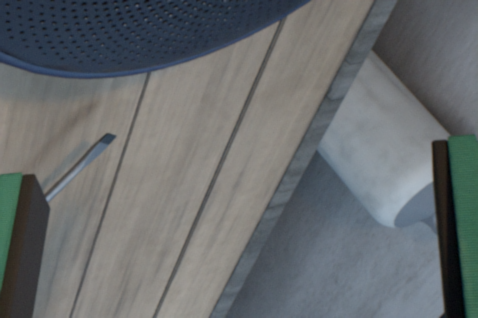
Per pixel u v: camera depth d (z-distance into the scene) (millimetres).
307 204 2756
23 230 155
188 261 394
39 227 161
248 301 3111
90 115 299
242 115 329
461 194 135
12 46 221
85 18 217
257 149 349
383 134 2125
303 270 2791
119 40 228
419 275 2369
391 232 2434
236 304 3193
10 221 155
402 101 2155
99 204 339
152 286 400
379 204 2138
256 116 333
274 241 2941
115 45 229
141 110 306
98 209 341
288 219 2858
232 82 313
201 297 424
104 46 228
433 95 2255
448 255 132
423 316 2381
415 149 2096
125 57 237
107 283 384
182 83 304
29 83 278
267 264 2986
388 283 2469
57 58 229
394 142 2113
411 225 2368
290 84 325
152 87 300
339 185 2601
